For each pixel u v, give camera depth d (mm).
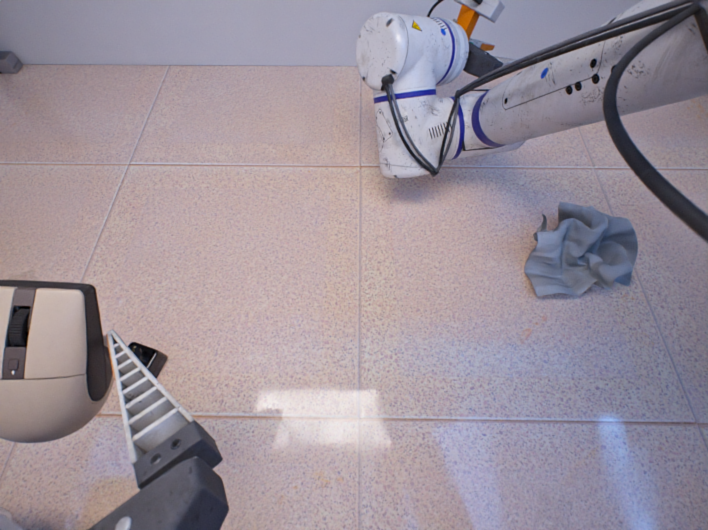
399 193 714
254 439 507
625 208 694
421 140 558
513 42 849
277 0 778
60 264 641
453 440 505
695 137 783
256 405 528
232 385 541
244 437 508
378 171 741
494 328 582
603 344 569
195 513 143
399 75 516
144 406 194
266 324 586
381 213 691
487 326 583
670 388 537
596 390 536
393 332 579
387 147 575
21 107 838
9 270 635
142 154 766
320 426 514
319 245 657
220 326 585
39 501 473
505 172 738
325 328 583
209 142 782
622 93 302
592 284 618
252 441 505
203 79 884
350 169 744
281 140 784
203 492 146
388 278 625
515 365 554
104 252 652
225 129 801
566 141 779
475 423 515
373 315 593
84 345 222
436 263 639
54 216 690
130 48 875
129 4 789
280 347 568
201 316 593
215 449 174
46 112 830
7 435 216
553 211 691
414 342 571
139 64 911
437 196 710
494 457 495
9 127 807
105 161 757
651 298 605
